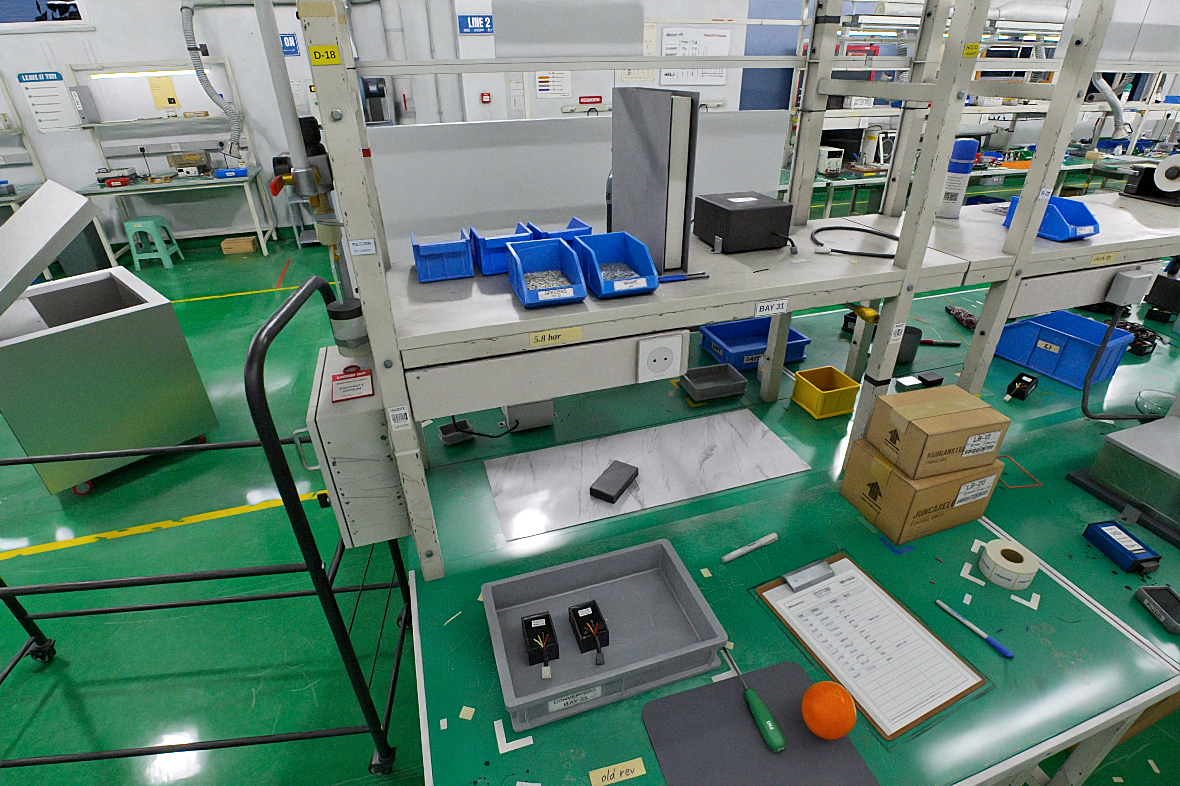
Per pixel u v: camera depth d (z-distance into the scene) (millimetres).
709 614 951
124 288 2869
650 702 893
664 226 1055
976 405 1155
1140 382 1755
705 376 1798
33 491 2617
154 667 1832
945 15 1281
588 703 883
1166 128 9628
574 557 1166
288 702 1731
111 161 5598
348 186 750
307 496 2572
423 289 1058
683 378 1749
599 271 978
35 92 5162
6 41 4933
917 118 1387
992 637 984
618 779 799
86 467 2502
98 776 1537
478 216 1769
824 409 1579
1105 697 882
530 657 935
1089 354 1672
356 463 1008
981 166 5273
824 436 1527
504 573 1131
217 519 2446
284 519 2443
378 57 5898
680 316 1011
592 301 992
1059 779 1289
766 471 1397
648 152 1065
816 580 1093
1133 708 869
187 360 2678
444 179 1687
